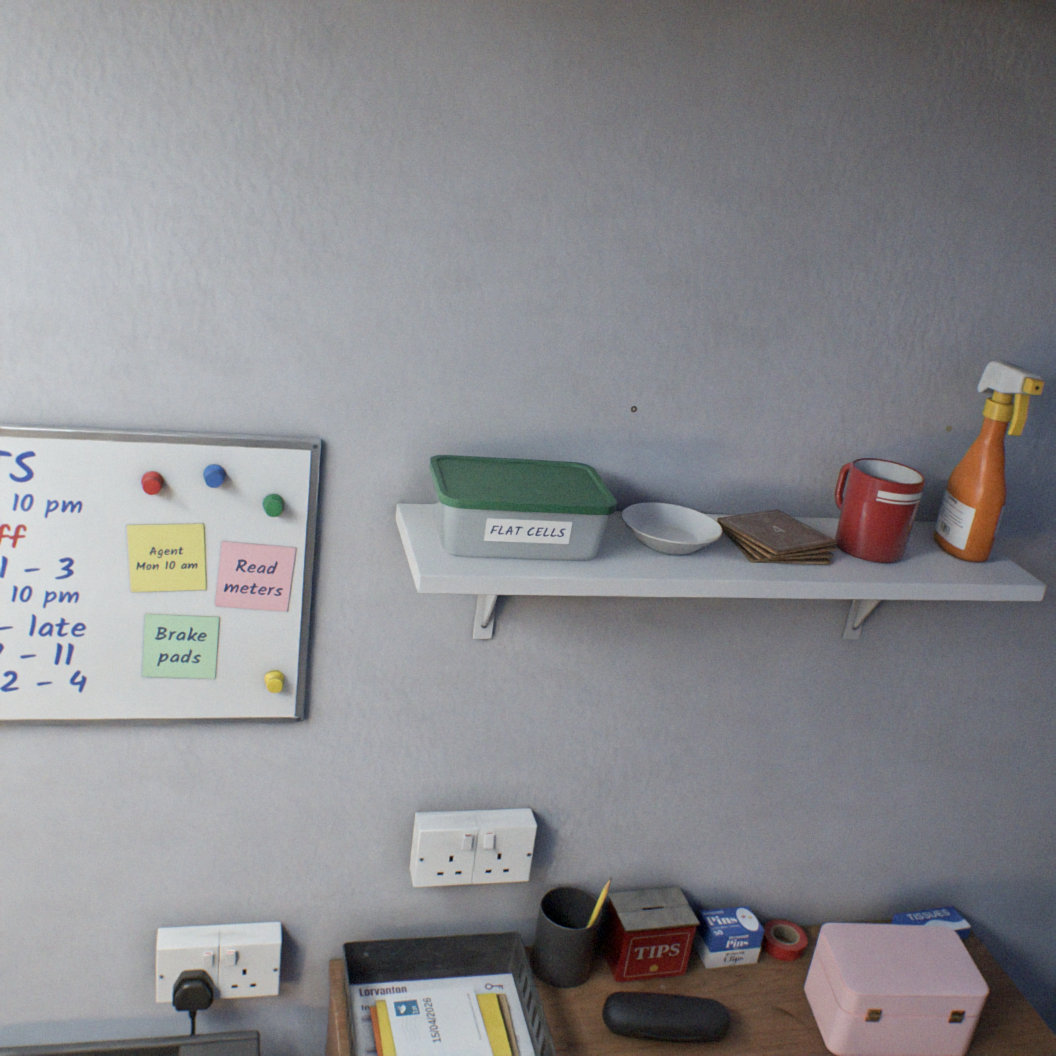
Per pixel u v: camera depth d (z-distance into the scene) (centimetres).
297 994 148.4
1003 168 126.2
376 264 114.6
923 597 123.9
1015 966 180.0
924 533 137.8
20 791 128.0
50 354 110.7
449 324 118.7
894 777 157.8
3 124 102.0
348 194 111.4
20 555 116.2
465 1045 134.2
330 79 106.9
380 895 145.2
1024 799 165.6
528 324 120.6
